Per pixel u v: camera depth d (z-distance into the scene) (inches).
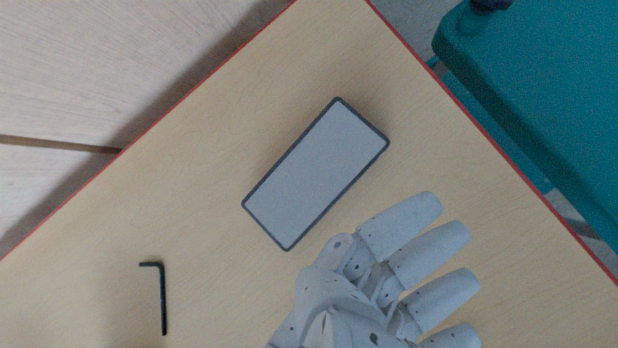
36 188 15.59
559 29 13.45
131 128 16.21
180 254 12.88
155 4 10.98
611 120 12.78
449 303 4.07
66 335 14.06
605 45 13.00
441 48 15.69
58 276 14.39
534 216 9.83
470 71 14.70
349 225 11.25
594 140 12.89
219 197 12.60
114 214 13.83
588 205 13.54
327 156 10.50
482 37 14.20
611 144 12.73
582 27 13.25
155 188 13.38
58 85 11.34
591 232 16.73
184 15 12.15
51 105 11.90
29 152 13.25
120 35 11.17
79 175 16.92
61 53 10.37
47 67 10.49
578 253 9.49
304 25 12.16
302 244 11.63
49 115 12.24
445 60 16.19
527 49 13.71
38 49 9.79
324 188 10.45
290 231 10.65
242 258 12.19
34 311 14.61
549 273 9.64
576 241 9.52
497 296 9.95
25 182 14.71
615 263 28.95
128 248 13.53
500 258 9.99
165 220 13.16
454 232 3.98
